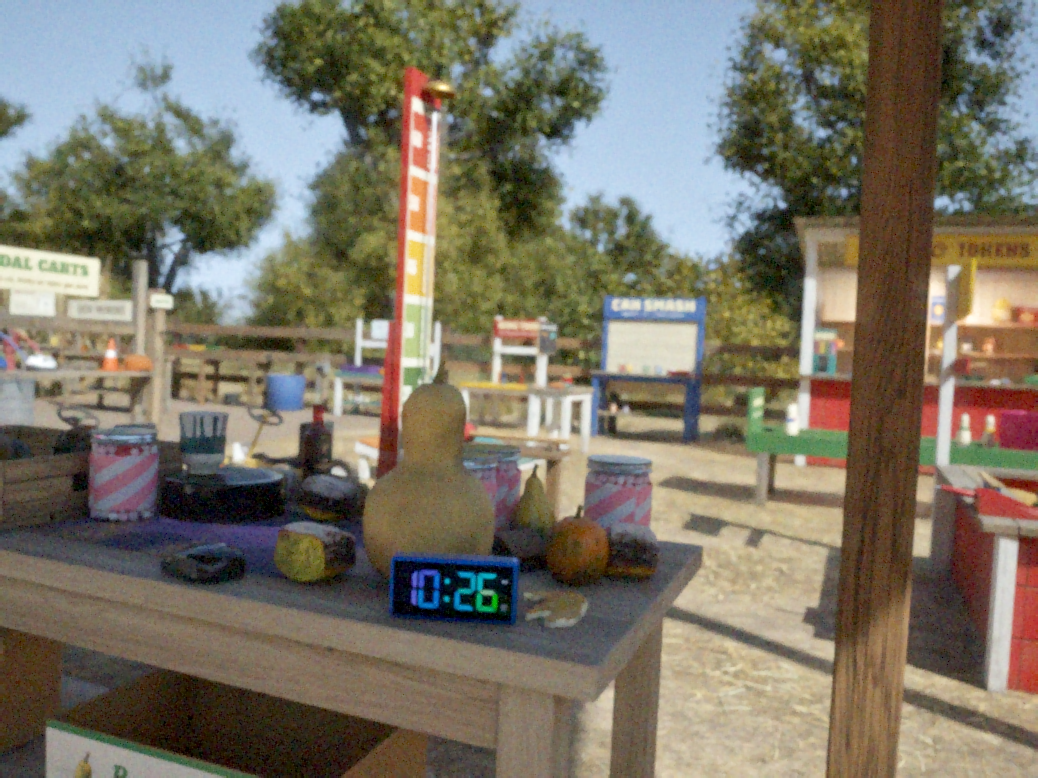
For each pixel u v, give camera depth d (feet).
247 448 17.708
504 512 4.196
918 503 20.227
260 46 99.896
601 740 7.022
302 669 3.079
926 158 3.915
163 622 3.336
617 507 3.920
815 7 56.754
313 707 4.460
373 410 42.205
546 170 98.465
